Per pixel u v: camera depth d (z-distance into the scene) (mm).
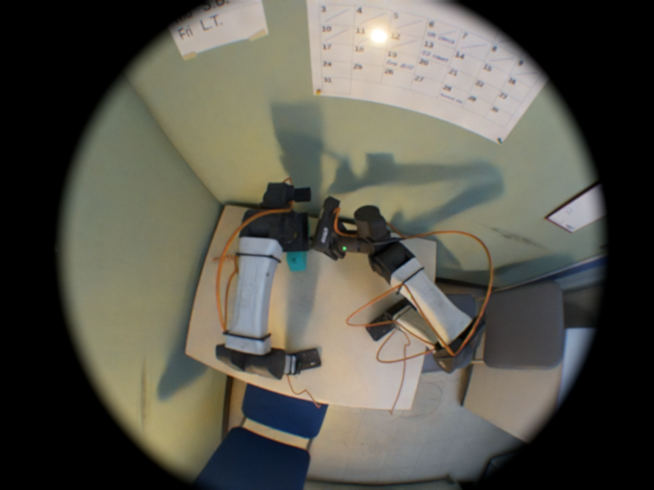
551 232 498
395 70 256
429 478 875
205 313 713
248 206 917
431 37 172
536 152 276
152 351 520
